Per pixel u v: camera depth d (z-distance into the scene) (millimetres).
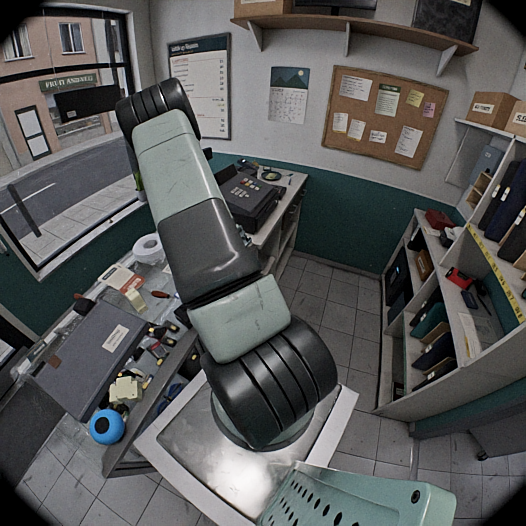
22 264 1076
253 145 1781
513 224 632
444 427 840
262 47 1225
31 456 760
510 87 771
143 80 1501
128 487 813
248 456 254
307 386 179
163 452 396
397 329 1503
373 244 1970
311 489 141
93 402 439
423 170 1388
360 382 1404
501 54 681
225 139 1814
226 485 222
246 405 156
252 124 1658
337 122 1415
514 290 510
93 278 1720
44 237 2461
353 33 989
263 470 240
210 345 173
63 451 858
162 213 197
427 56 910
